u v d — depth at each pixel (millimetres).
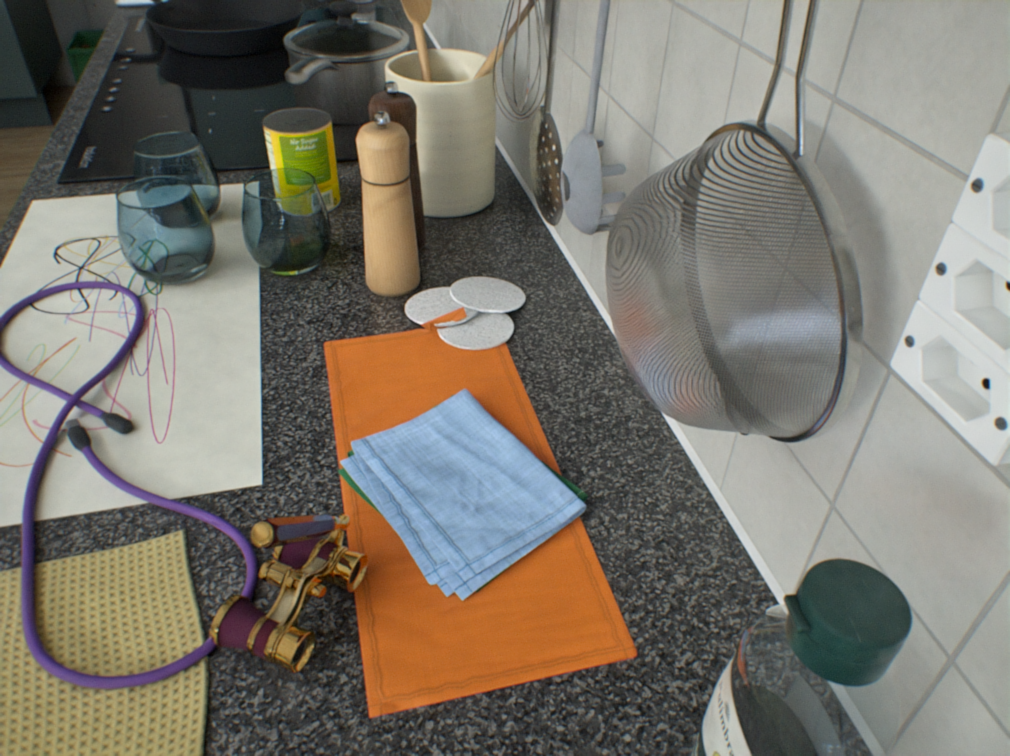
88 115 1127
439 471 581
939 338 290
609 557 535
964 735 367
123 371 678
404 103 756
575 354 716
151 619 487
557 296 793
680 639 486
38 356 692
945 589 367
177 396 654
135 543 532
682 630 491
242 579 513
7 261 816
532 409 653
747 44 465
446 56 918
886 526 402
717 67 502
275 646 449
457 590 505
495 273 825
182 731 431
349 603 501
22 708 439
